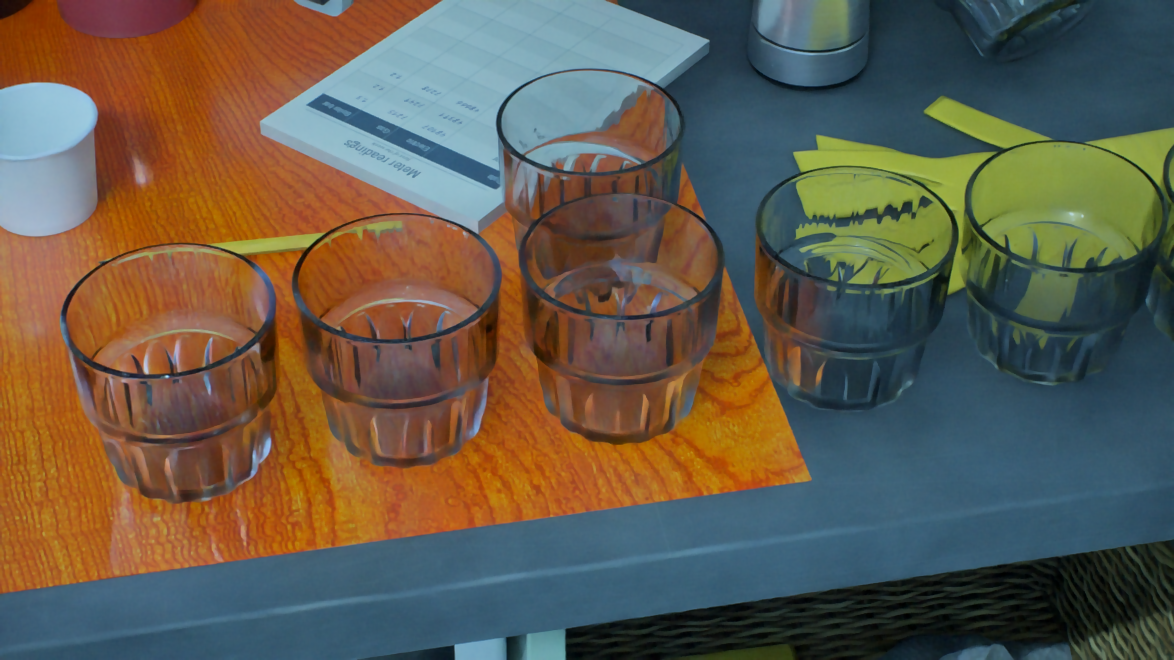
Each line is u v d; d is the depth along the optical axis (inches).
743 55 46.06
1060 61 45.91
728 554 34.59
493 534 34.68
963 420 36.89
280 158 42.94
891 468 35.94
